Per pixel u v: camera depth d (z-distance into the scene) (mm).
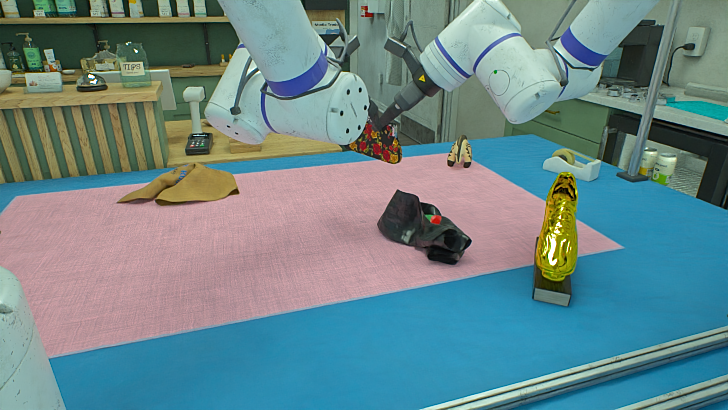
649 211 1143
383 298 803
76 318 748
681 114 1554
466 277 862
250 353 676
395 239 984
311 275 867
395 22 4686
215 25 3086
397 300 797
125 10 2897
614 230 1046
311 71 577
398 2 4564
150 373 639
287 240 997
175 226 1059
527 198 1216
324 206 1166
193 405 588
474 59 808
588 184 1315
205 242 988
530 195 1235
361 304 787
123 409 582
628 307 780
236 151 1608
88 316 753
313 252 949
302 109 613
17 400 276
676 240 1002
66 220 1088
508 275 872
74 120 1376
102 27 2894
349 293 814
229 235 1018
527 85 746
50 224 1068
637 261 920
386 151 966
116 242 987
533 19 3796
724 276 869
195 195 1184
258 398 598
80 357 667
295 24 530
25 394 283
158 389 612
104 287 830
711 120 1473
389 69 4862
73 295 807
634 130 1743
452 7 3608
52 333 714
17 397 276
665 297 807
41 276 864
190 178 1198
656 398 574
